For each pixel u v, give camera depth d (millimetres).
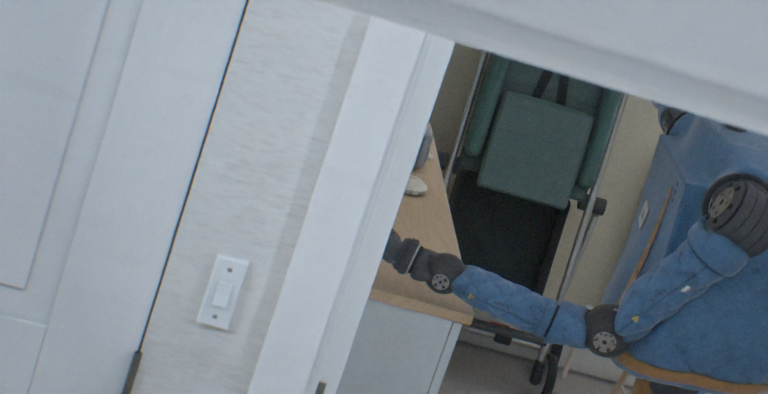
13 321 2260
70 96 2186
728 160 3380
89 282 2258
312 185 2252
